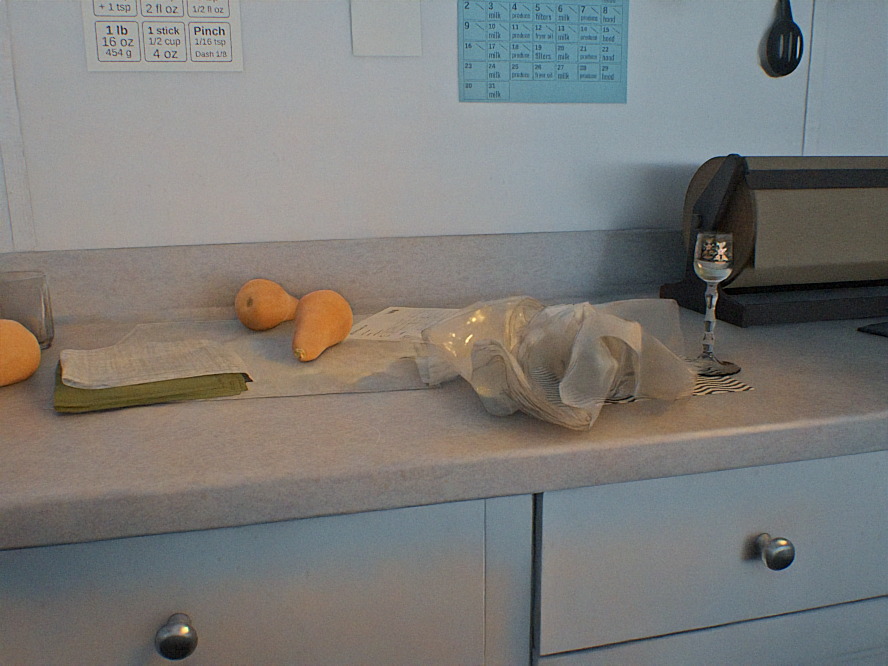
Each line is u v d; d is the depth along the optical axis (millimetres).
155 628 568
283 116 1086
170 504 526
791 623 711
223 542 565
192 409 686
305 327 838
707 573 674
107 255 1052
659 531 652
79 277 1050
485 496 581
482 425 636
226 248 1087
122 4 1005
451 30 1112
